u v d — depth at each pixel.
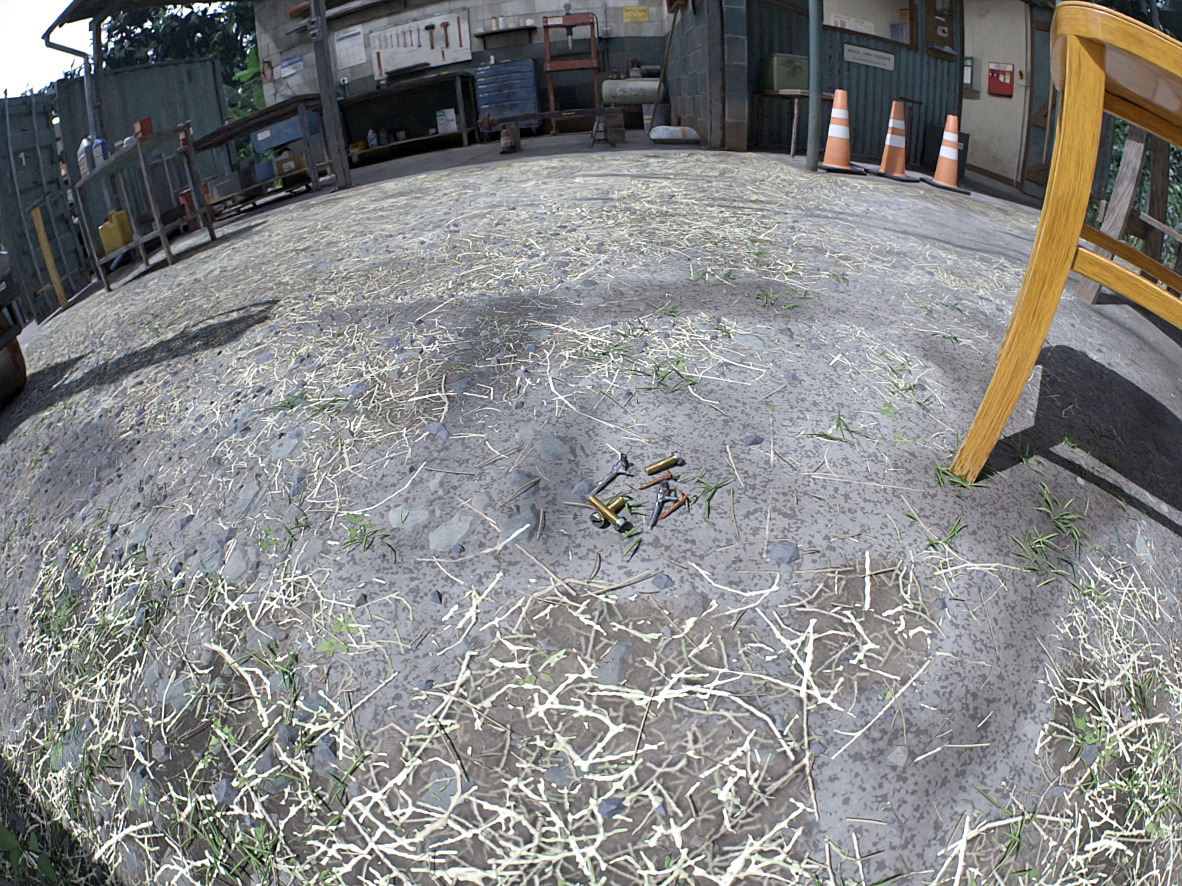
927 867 0.149
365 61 4.313
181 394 0.643
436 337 0.694
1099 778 0.138
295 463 0.478
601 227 1.133
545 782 0.232
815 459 0.439
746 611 0.319
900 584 0.318
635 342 0.638
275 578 0.353
